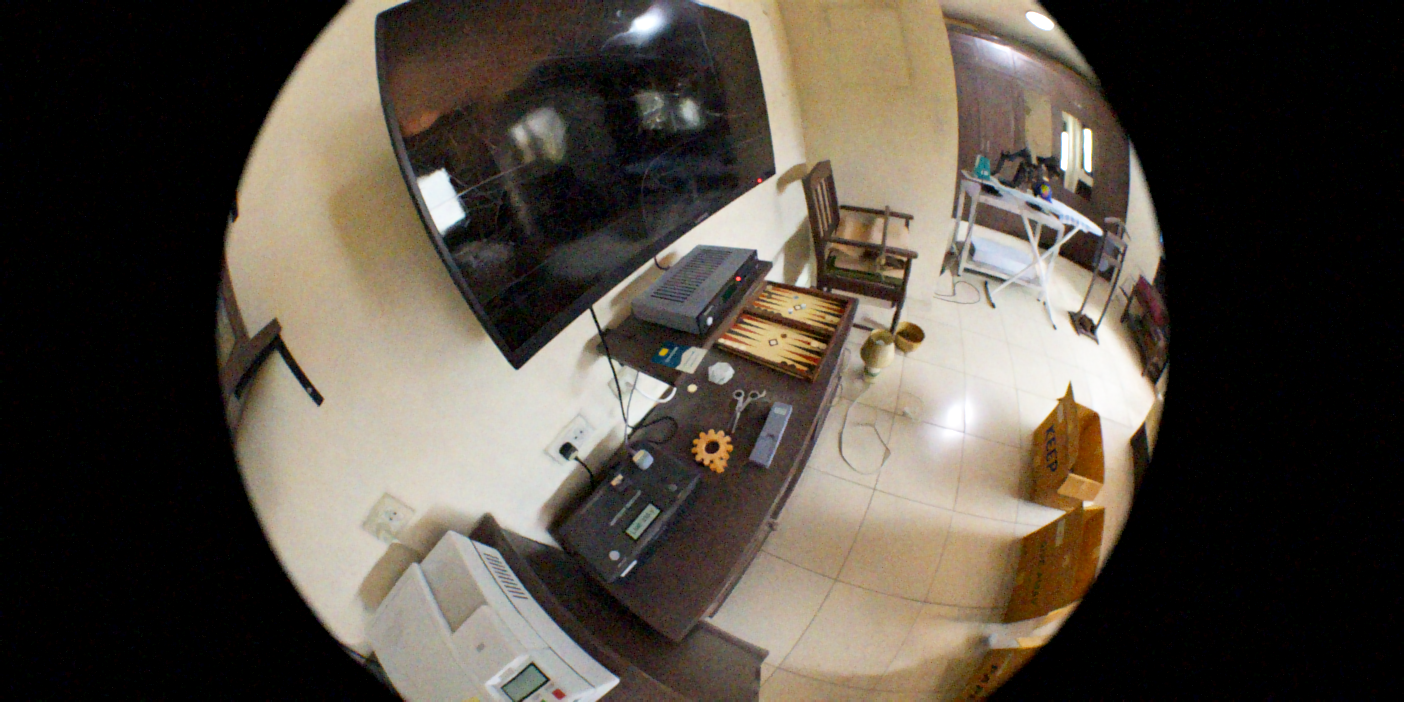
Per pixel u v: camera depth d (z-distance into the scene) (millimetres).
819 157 1439
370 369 251
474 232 208
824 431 1201
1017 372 1003
